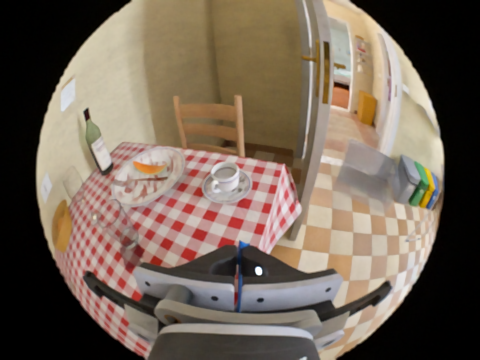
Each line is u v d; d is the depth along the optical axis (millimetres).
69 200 407
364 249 921
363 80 2202
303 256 996
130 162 517
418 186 817
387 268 711
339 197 1321
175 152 528
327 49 367
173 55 856
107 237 318
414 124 835
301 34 933
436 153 617
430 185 703
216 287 54
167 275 57
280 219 474
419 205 973
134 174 490
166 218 370
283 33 991
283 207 482
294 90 1326
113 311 162
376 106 2116
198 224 356
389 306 358
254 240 322
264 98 1478
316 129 578
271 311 53
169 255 301
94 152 436
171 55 839
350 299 666
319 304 52
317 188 1422
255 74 1348
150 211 385
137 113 767
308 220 1200
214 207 388
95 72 385
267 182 435
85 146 488
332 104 3052
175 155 519
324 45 361
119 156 600
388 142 1183
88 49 209
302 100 1349
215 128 770
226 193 411
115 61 475
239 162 501
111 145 650
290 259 995
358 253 914
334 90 4082
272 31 1008
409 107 778
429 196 764
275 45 1099
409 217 954
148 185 447
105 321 108
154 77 791
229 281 59
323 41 352
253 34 1078
